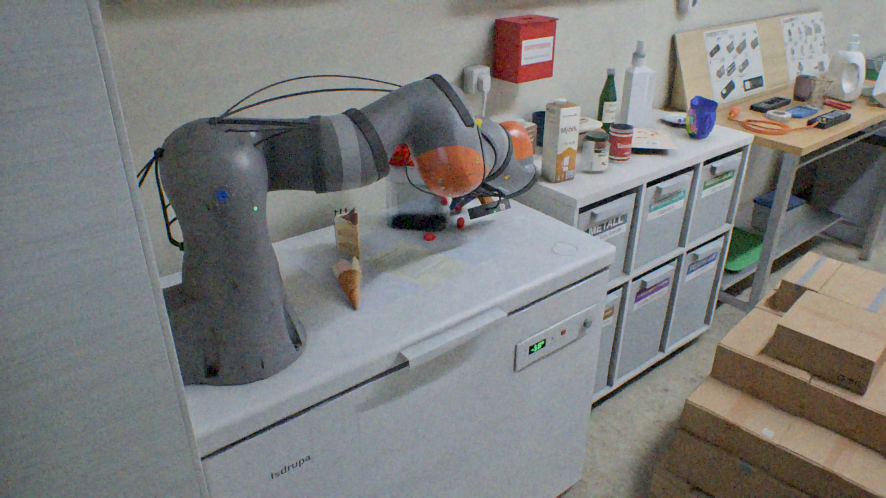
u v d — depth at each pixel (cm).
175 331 114.4
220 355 116.9
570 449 192.8
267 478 121.0
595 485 207.9
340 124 114.8
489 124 140.1
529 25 192.9
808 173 398.3
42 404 74.7
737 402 185.9
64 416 76.8
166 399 84.7
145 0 136.8
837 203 359.0
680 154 216.0
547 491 193.2
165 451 87.4
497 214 184.6
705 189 230.2
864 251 341.5
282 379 119.9
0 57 60.6
